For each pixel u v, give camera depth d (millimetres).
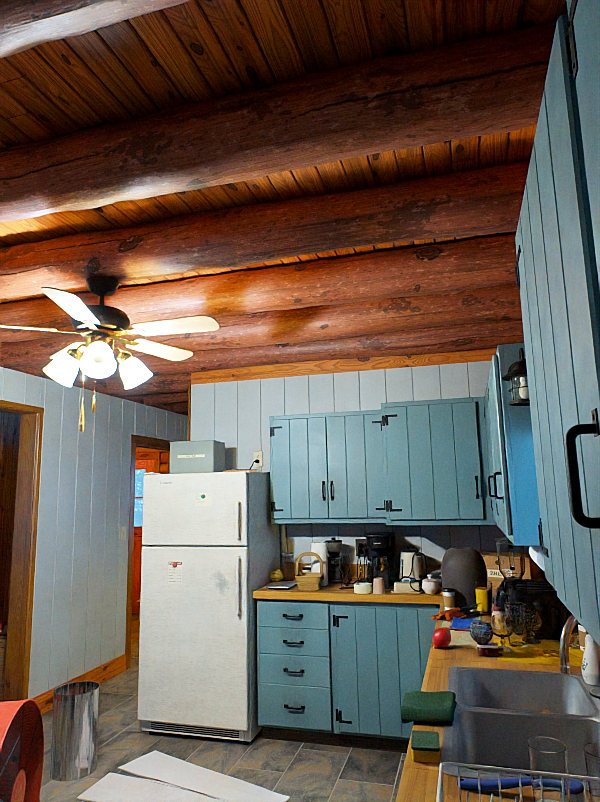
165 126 1571
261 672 3549
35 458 4173
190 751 3414
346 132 1471
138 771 3156
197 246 2207
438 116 1417
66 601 4390
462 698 1878
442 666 1994
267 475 4065
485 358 4077
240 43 1432
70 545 4477
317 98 1445
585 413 636
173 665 3603
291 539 4259
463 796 1147
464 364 4102
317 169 2007
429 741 1329
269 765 3217
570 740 1500
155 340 3573
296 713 3451
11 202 1771
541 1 1327
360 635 3417
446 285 2564
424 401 3549
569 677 1849
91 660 4627
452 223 1970
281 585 3712
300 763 3232
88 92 1593
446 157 1942
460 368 4105
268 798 2857
